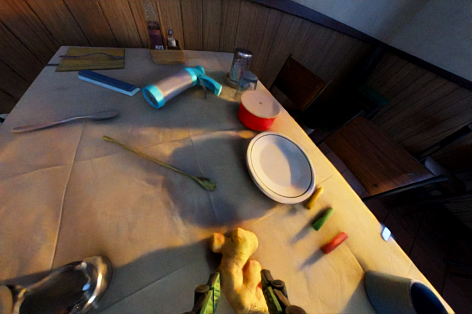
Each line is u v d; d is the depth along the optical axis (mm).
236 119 385
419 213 1304
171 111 347
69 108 282
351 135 527
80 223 175
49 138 233
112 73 390
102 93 332
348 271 214
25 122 240
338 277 206
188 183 247
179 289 161
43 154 215
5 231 152
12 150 207
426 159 1128
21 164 198
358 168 523
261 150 316
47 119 254
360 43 1193
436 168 1072
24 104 262
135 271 162
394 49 1365
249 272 165
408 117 1410
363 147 501
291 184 279
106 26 461
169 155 272
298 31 827
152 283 159
